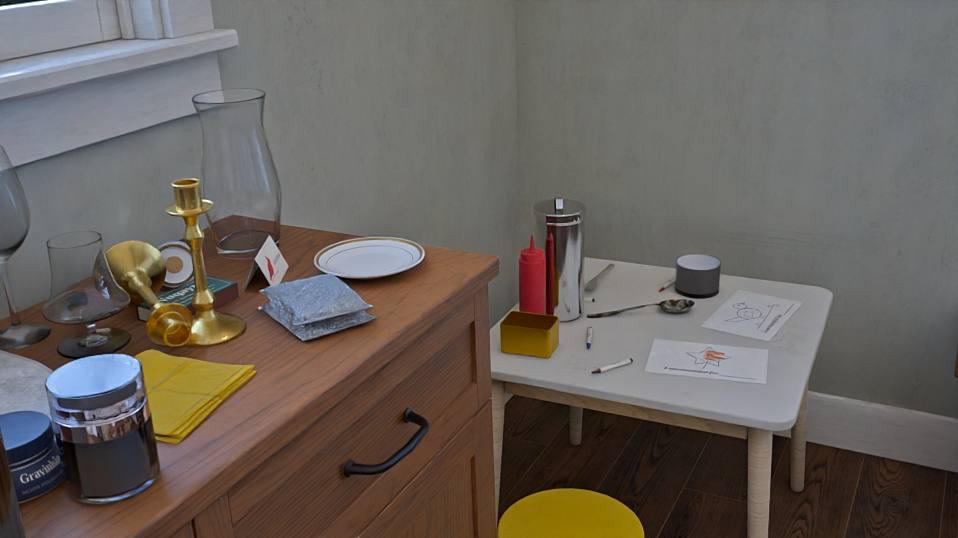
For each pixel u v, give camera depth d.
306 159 1.765
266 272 1.272
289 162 1.722
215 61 1.498
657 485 2.329
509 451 2.486
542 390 1.856
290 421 0.976
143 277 1.195
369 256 1.363
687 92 2.333
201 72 1.474
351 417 1.103
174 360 1.073
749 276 2.423
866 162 2.207
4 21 1.255
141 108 1.378
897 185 2.195
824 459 2.412
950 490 2.279
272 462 0.981
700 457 2.435
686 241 2.465
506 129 2.509
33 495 0.847
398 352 1.152
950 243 2.187
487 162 2.436
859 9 2.106
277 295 1.168
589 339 1.913
